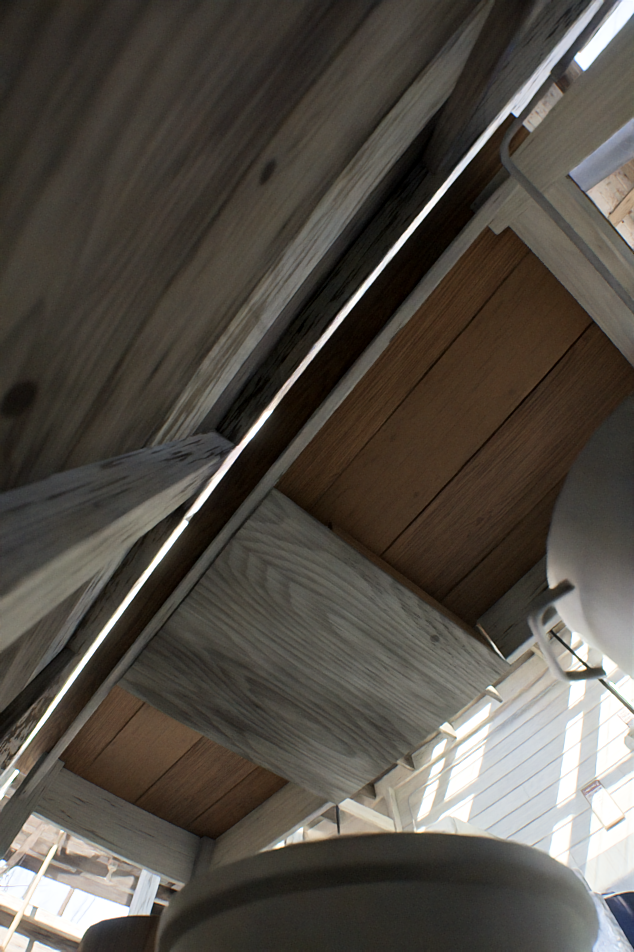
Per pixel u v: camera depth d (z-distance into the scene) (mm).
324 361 569
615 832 1733
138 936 313
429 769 2981
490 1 269
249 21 109
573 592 226
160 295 197
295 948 148
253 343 447
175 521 681
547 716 2489
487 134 986
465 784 2630
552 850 1903
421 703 604
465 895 161
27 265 108
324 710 607
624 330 517
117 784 845
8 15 61
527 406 589
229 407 604
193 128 127
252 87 135
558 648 2735
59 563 186
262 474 620
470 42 308
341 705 604
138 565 707
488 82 347
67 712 775
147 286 176
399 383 579
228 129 143
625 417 210
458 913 154
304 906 161
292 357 601
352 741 629
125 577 715
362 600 545
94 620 745
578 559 216
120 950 303
